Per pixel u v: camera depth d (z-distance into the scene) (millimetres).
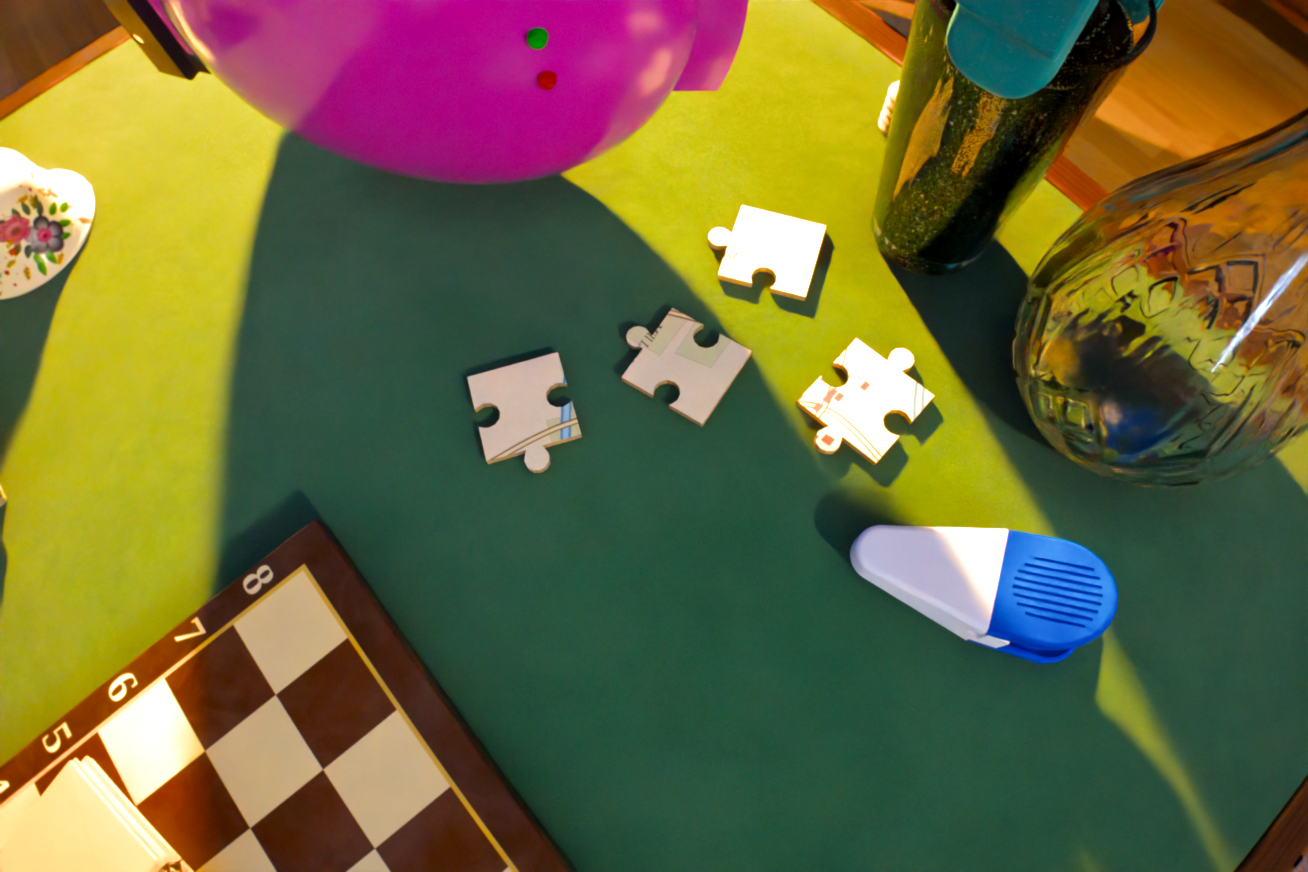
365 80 309
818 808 293
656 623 324
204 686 308
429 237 409
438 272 399
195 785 292
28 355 393
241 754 296
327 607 319
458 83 309
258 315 394
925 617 320
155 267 411
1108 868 277
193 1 283
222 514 352
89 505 357
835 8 464
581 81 314
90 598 338
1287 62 1389
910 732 303
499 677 318
